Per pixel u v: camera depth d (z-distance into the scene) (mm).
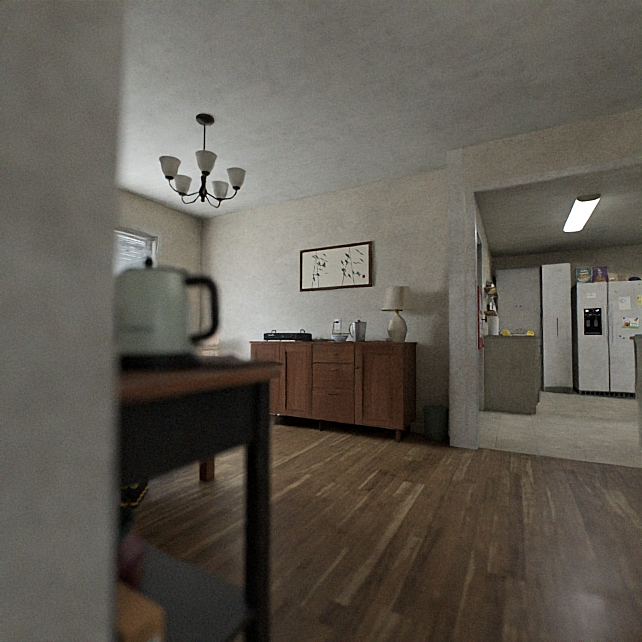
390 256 3525
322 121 2610
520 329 6203
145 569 823
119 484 474
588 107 2400
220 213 4549
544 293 5940
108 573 353
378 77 2159
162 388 506
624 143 2432
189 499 1906
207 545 1478
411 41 1888
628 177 3426
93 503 342
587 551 1429
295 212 4080
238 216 4487
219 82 2206
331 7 1693
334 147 2968
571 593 1188
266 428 740
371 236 3628
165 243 4290
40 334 306
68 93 326
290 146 2955
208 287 683
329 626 1057
